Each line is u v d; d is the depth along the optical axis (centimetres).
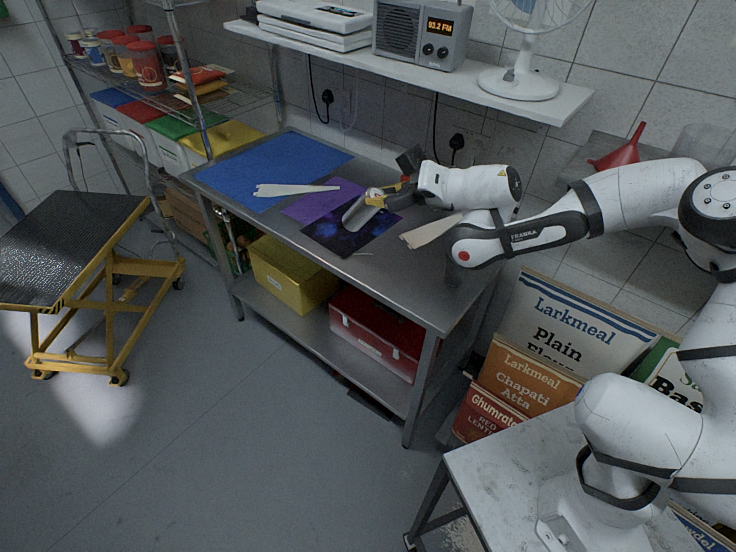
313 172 155.9
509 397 142.7
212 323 213.9
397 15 105.0
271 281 185.9
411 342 152.8
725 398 48.7
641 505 56.6
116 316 215.4
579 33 99.1
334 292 196.1
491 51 114.1
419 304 108.4
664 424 49.7
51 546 141.1
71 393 182.8
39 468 159.4
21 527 144.9
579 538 66.8
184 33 198.9
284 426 174.6
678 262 114.0
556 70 106.6
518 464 82.8
